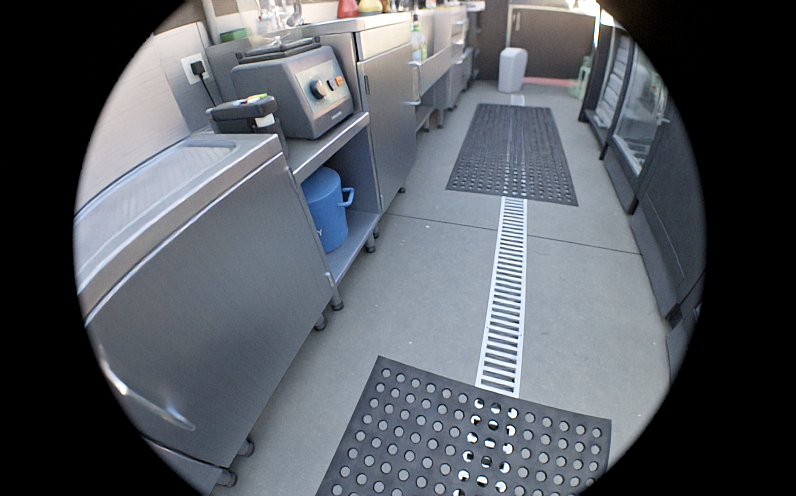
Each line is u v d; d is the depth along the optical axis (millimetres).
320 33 651
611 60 1566
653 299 791
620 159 1182
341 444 604
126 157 420
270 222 483
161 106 458
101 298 245
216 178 366
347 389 705
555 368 687
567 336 748
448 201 1291
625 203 1112
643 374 629
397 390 693
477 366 719
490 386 748
